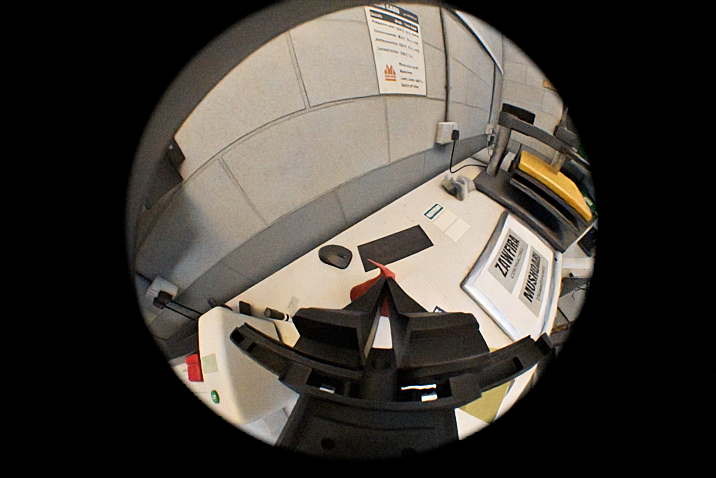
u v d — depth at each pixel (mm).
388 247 382
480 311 208
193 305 226
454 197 475
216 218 207
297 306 302
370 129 306
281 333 251
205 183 158
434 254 340
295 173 276
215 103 95
